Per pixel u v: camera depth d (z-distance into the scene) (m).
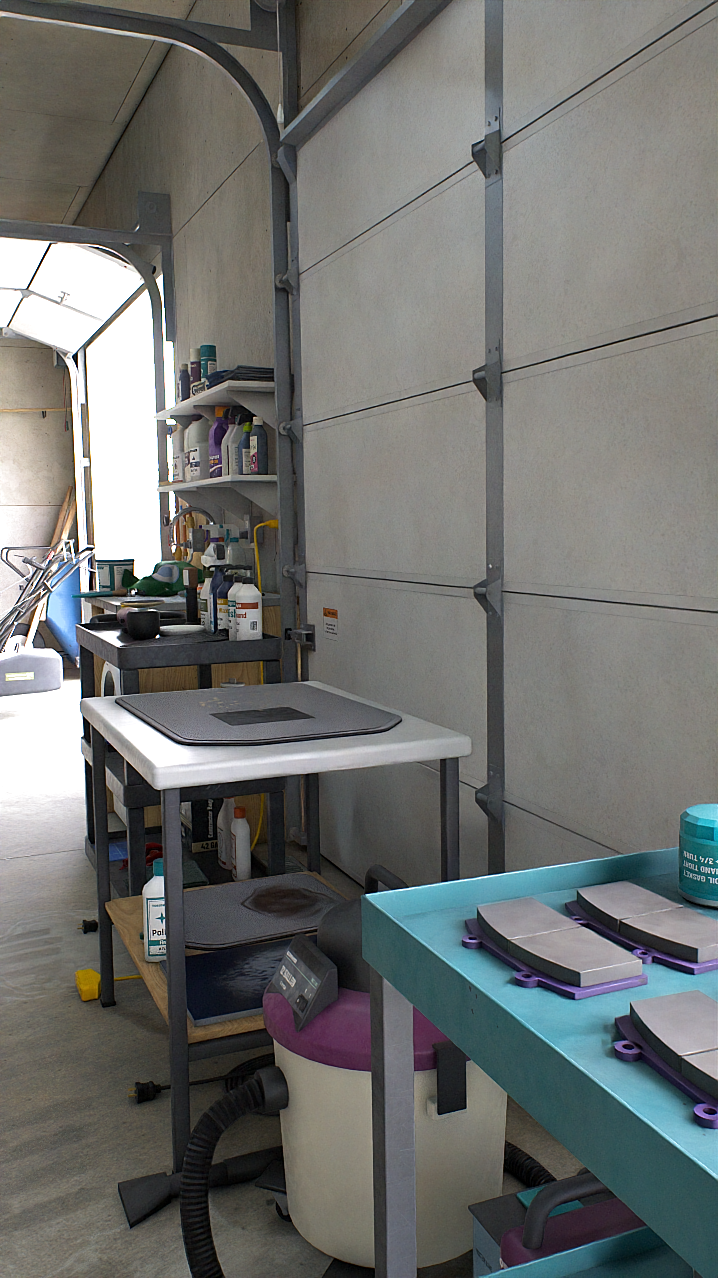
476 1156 1.602
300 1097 1.605
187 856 3.318
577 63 2.142
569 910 0.892
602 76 2.074
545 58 2.243
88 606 4.681
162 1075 2.308
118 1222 1.830
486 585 2.573
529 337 2.353
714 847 0.889
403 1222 0.886
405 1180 0.884
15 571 8.598
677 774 1.977
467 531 2.659
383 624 3.162
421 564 2.906
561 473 2.268
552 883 0.945
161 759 1.891
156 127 5.600
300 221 3.604
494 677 2.573
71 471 8.834
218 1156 2.011
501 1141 1.670
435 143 2.702
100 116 6.093
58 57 5.336
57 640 8.602
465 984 0.717
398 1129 0.877
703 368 1.855
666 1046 0.636
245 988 2.080
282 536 3.829
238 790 2.868
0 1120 2.150
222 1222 1.824
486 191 2.484
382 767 3.228
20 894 3.463
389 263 2.986
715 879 0.891
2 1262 1.741
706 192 1.828
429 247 2.762
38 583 7.236
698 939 0.792
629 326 2.032
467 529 2.658
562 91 2.192
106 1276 1.702
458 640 2.735
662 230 1.934
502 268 2.438
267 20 3.655
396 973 0.822
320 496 3.578
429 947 0.769
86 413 8.185
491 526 2.546
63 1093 2.245
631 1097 0.610
